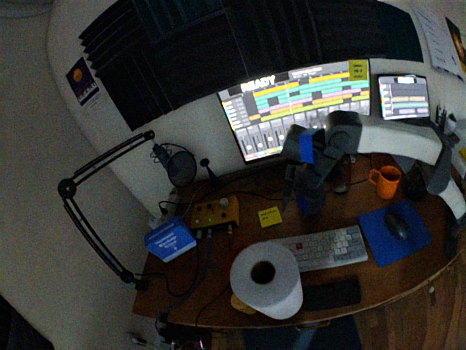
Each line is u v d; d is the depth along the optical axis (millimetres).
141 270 995
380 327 645
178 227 589
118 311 712
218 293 502
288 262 290
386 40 417
